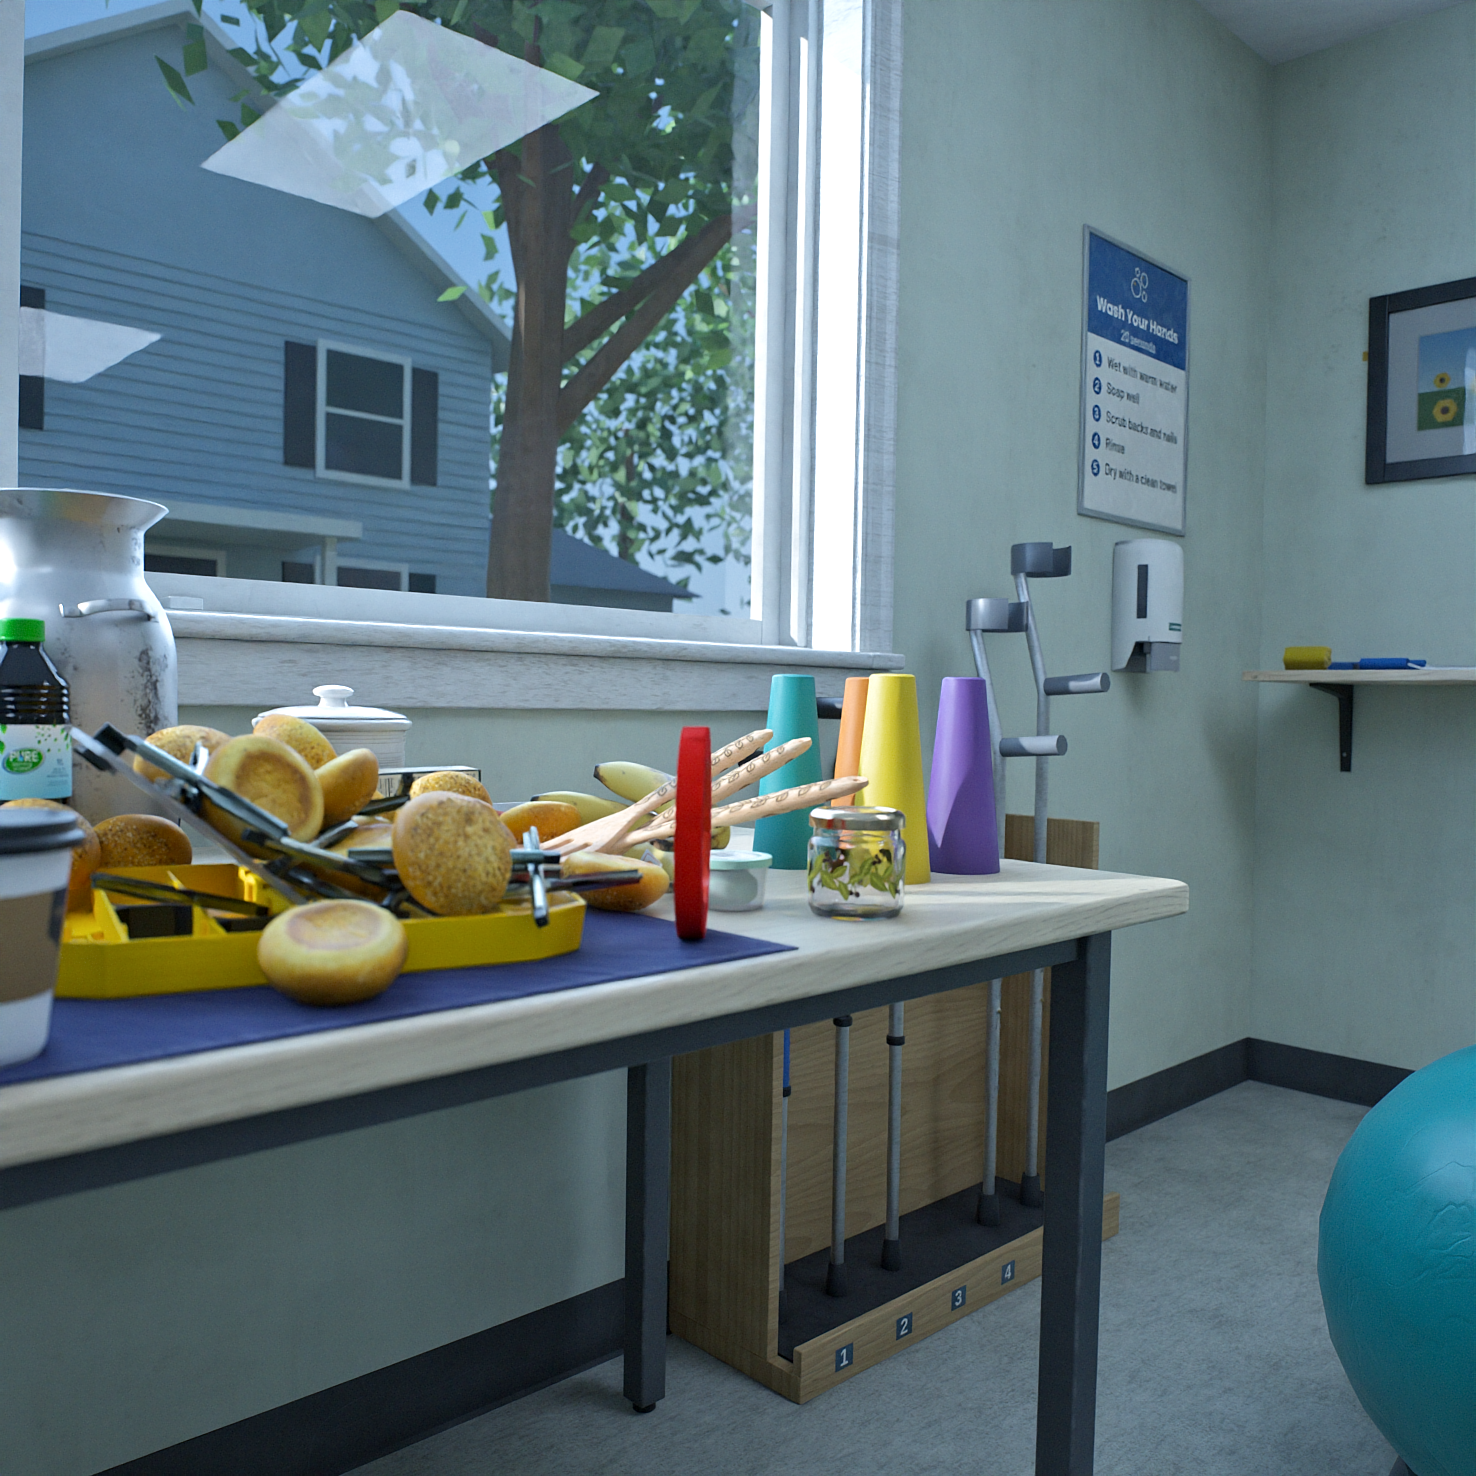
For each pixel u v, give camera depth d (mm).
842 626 2020
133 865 882
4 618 870
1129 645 2524
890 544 2030
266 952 608
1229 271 2864
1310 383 2939
